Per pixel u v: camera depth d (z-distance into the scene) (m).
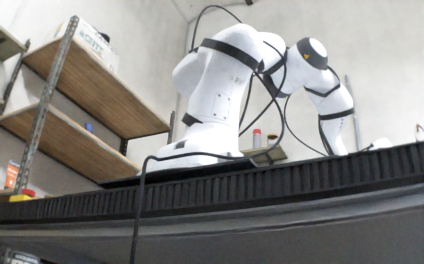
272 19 3.421
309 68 1.028
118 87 2.063
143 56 3.027
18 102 1.814
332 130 1.117
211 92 0.762
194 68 0.844
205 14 3.894
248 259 0.965
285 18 3.355
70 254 1.080
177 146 0.636
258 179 0.491
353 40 2.906
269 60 0.968
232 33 0.775
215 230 0.531
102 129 2.421
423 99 2.401
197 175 0.590
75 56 1.833
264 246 0.813
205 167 0.563
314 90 1.104
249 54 0.774
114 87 2.065
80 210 0.620
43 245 0.995
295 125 2.787
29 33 1.936
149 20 3.206
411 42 2.646
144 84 2.975
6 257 1.169
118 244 0.897
